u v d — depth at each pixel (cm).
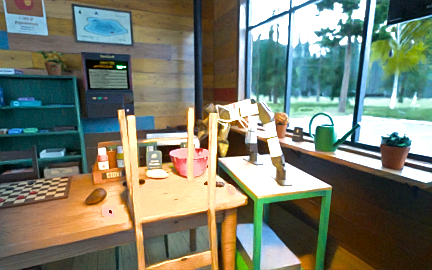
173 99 403.2
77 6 323.4
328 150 194.3
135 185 96.5
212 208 114.6
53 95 331.0
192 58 404.2
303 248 208.5
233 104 165.4
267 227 194.4
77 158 357.4
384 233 175.1
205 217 128.1
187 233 230.3
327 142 193.2
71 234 96.3
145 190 131.3
